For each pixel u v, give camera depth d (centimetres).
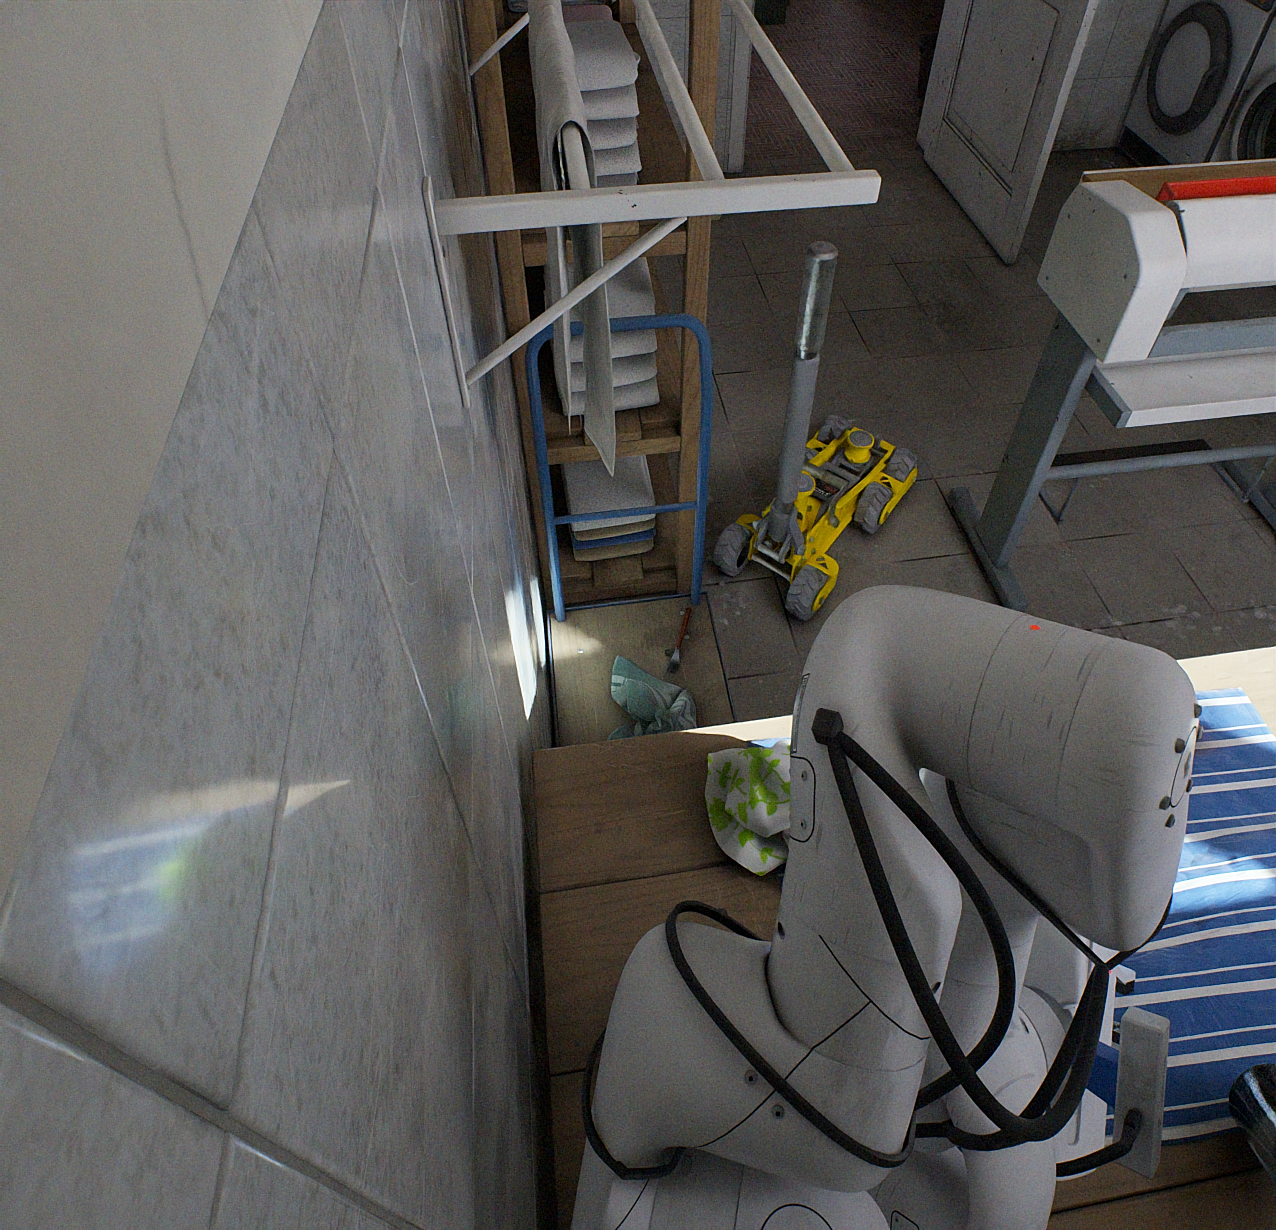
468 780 54.0
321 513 27.4
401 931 32.5
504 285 152.9
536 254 149.7
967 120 354.0
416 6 67.7
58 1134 11.7
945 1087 39.9
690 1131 38.5
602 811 88.8
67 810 12.6
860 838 34.6
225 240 21.3
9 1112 10.8
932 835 34.6
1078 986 57.9
